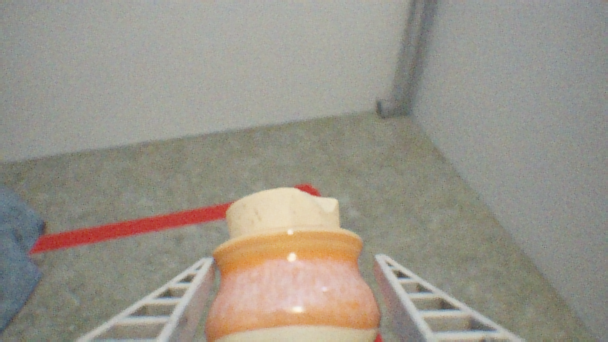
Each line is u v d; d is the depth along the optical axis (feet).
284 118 2.545
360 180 2.216
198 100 2.305
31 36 1.872
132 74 2.110
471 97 2.085
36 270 1.705
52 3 1.815
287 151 2.368
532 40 1.672
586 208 1.562
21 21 1.824
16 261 1.702
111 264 1.778
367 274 1.790
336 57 2.383
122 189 2.102
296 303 0.437
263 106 2.449
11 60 1.910
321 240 0.486
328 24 2.242
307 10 2.160
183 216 1.987
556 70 1.588
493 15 1.852
